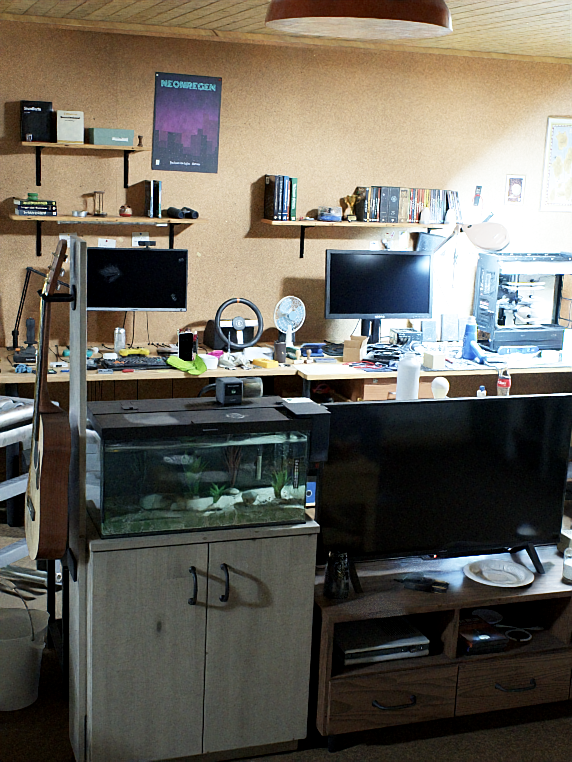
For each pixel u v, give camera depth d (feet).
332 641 10.555
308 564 10.440
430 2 6.776
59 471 9.587
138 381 19.495
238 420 10.011
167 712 10.278
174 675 10.218
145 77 18.387
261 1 14.577
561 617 11.657
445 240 19.828
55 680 12.224
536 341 20.239
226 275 19.615
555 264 20.091
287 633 10.527
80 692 10.183
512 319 20.469
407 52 19.846
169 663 10.174
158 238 19.056
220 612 10.236
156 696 10.203
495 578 11.588
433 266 19.521
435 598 11.009
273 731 10.714
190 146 18.886
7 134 17.847
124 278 18.083
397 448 11.185
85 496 9.787
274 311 18.887
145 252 18.064
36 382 9.728
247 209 19.479
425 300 19.563
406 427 11.167
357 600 10.876
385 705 10.853
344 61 19.486
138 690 10.127
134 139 18.548
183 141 18.827
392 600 10.913
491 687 11.247
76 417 9.768
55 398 19.059
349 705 10.710
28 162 18.052
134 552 9.817
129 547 9.773
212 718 10.454
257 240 19.667
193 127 18.833
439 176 20.593
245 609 10.318
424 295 19.548
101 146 17.876
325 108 19.557
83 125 17.819
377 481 11.191
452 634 11.090
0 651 11.309
